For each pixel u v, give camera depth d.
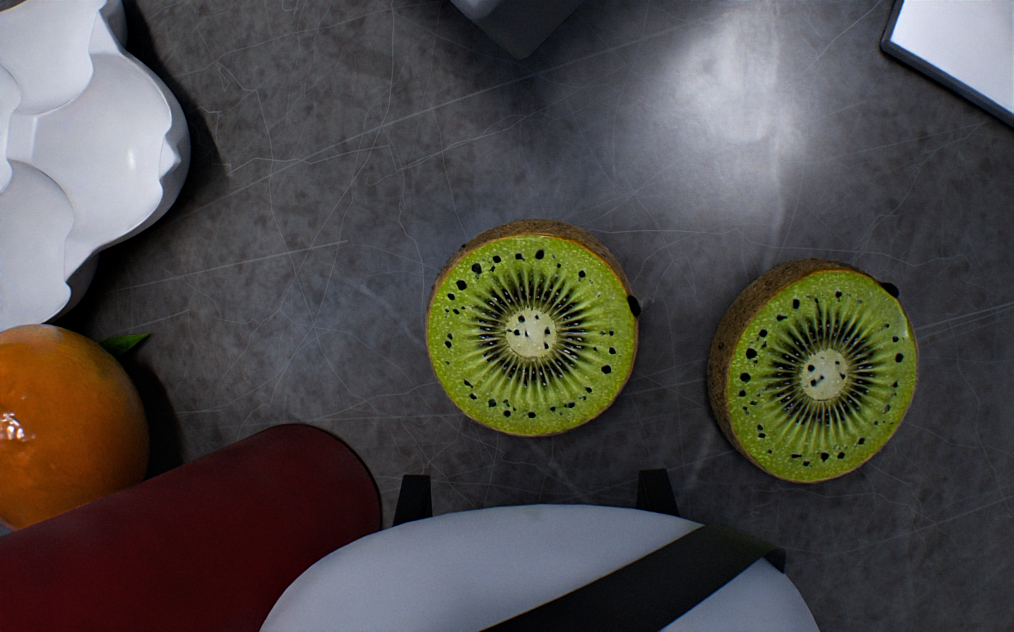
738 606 0.068
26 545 0.124
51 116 0.241
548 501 0.215
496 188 0.225
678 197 0.208
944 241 0.183
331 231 0.241
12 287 0.259
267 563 0.167
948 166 0.184
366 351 0.235
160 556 0.142
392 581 0.076
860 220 0.192
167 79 0.264
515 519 0.083
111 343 0.260
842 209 0.193
